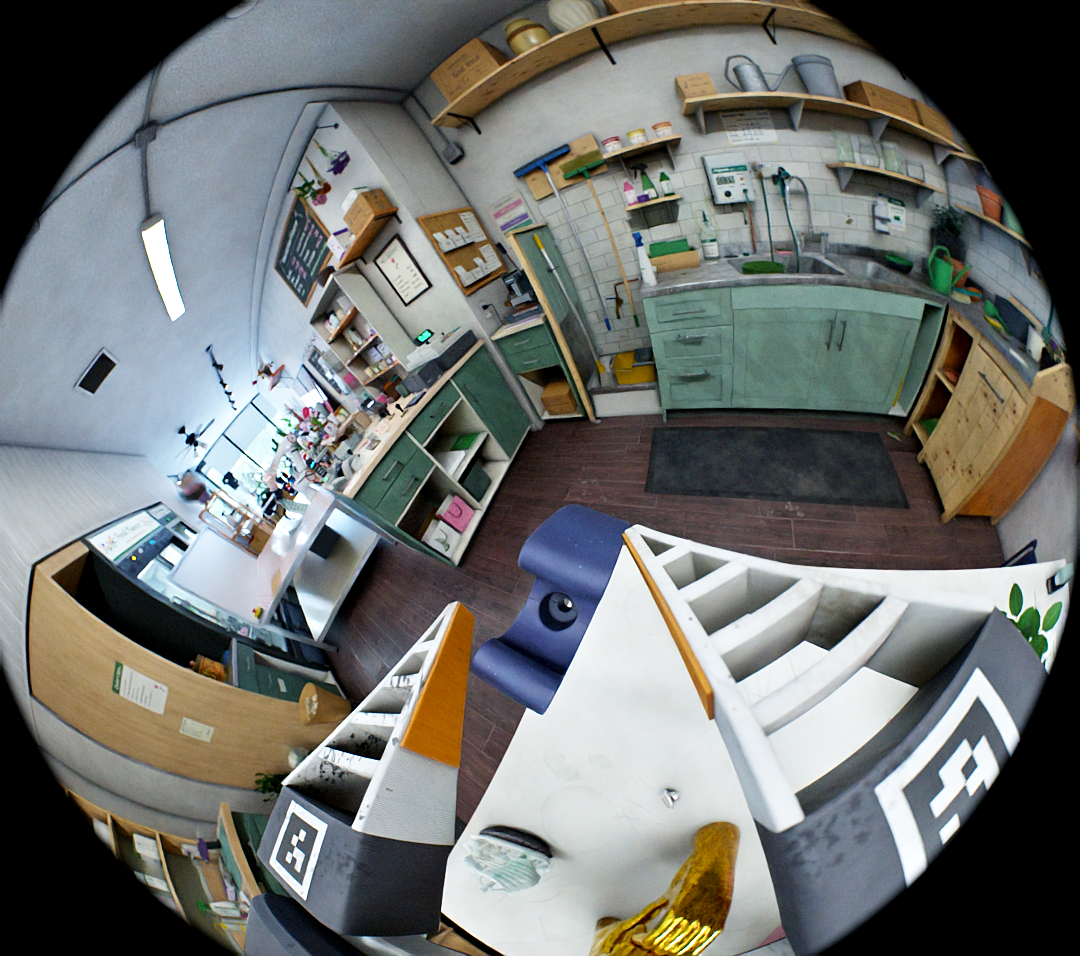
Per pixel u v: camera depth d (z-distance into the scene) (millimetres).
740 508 1069
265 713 689
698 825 106
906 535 455
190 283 706
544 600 87
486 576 1540
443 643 62
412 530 1909
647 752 199
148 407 1040
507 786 223
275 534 2203
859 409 787
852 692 107
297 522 1908
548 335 1489
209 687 490
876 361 565
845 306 526
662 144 600
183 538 1226
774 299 736
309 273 1469
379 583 1950
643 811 147
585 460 1772
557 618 90
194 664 563
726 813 102
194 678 440
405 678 52
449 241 1199
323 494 1929
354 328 1915
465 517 1725
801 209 526
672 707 224
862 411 780
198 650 687
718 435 1370
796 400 1027
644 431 1683
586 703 272
